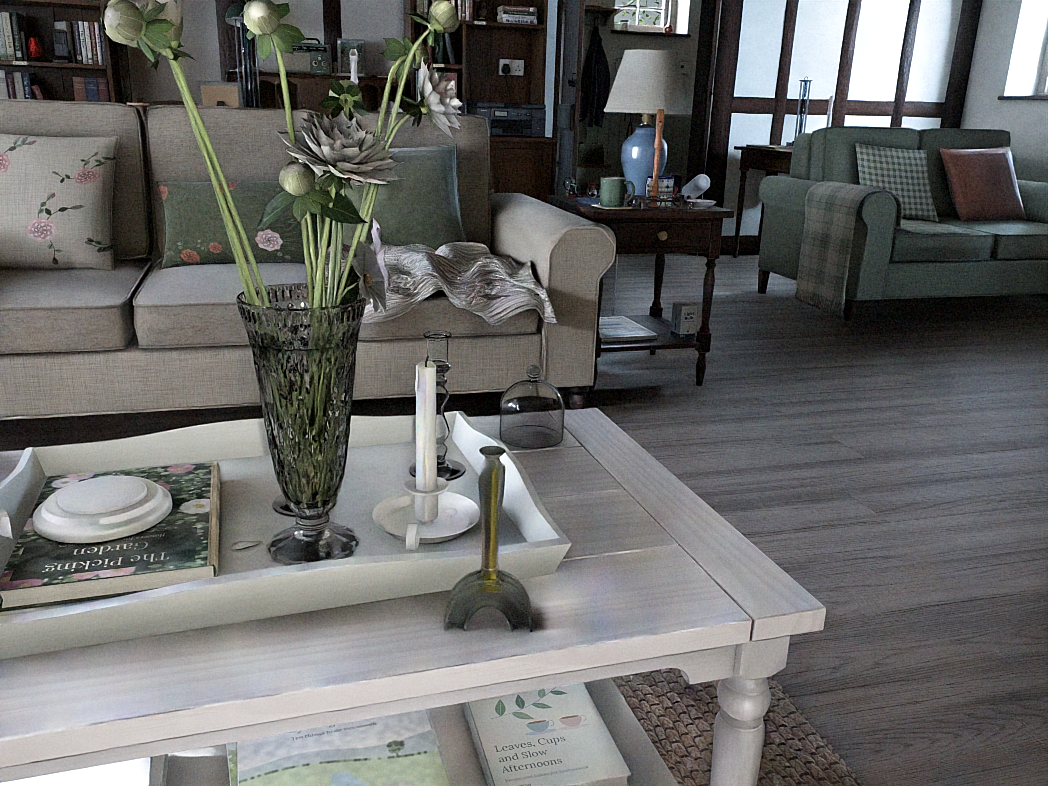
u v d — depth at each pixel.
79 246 2.548
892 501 2.285
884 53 5.984
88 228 2.565
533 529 0.929
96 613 0.732
